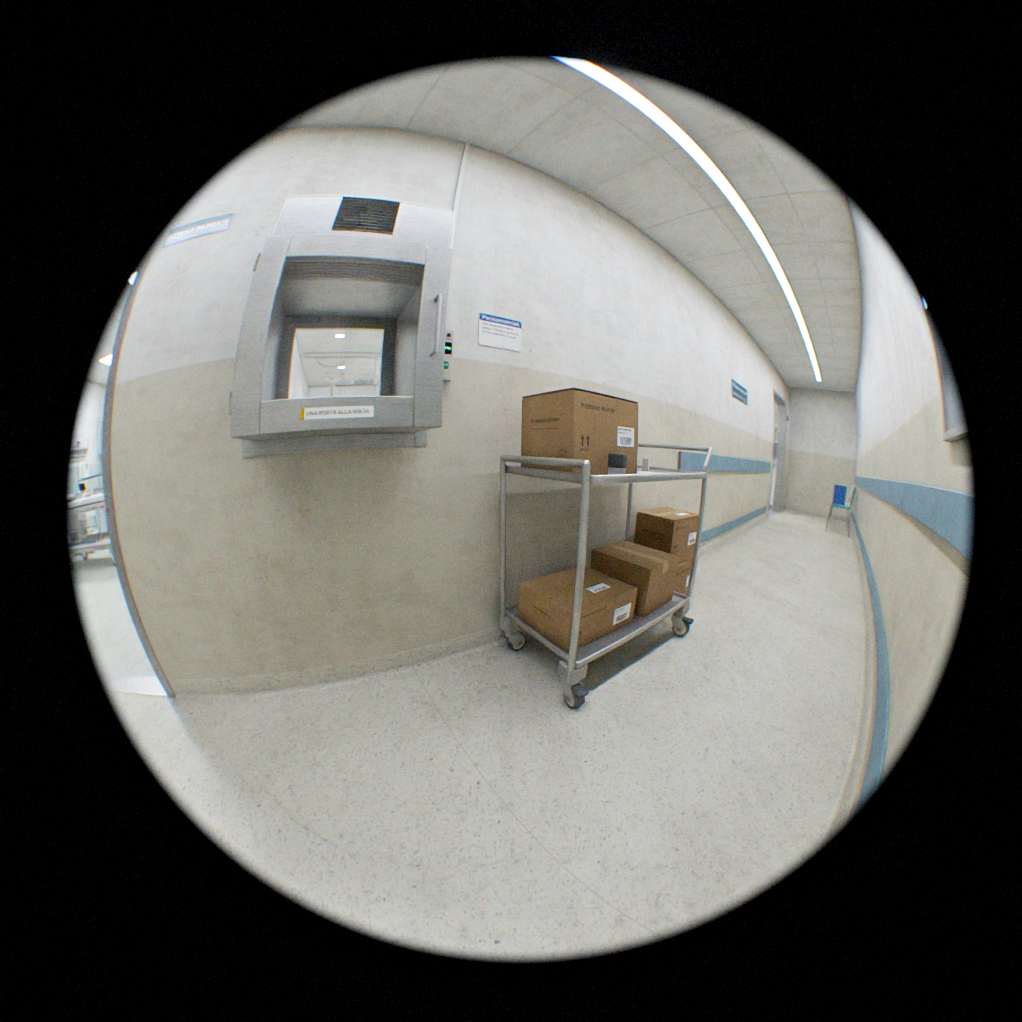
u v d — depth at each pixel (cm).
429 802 61.4
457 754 82.0
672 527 165.0
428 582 126.0
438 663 131.7
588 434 102.9
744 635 140.3
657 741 83.9
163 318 42.7
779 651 118.6
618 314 161.9
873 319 98.5
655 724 92.3
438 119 61.6
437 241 75.4
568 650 110.4
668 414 203.0
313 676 100.7
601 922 21.5
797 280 151.4
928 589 34.7
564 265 135.2
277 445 84.7
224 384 68.6
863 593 144.5
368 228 65.2
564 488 158.4
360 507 106.1
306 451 91.6
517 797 66.1
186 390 59.2
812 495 483.8
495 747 86.4
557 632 114.7
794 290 168.8
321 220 52.8
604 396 108.1
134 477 49.3
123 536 46.8
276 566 90.2
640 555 147.6
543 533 155.6
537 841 50.4
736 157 57.6
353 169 64.9
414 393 81.1
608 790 66.7
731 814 45.4
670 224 146.7
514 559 148.5
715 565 249.6
